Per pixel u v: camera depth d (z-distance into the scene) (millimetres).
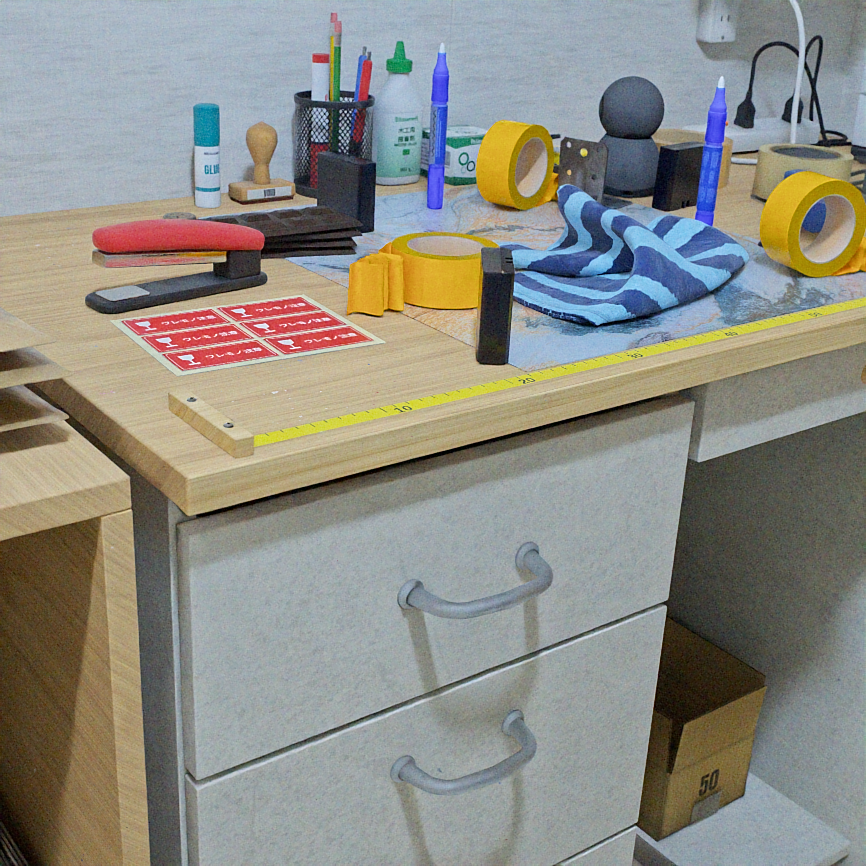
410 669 875
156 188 1279
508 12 1463
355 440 757
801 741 1538
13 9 1138
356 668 844
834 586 1453
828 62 1828
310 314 960
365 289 958
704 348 934
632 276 983
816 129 1702
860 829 1491
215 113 1223
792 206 1089
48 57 1171
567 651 972
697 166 1342
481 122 1494
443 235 1037
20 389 739
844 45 1837
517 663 944
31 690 866
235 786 815
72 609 761
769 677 1560
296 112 1344
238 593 764
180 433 748
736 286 1085
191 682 769
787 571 1504
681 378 918
